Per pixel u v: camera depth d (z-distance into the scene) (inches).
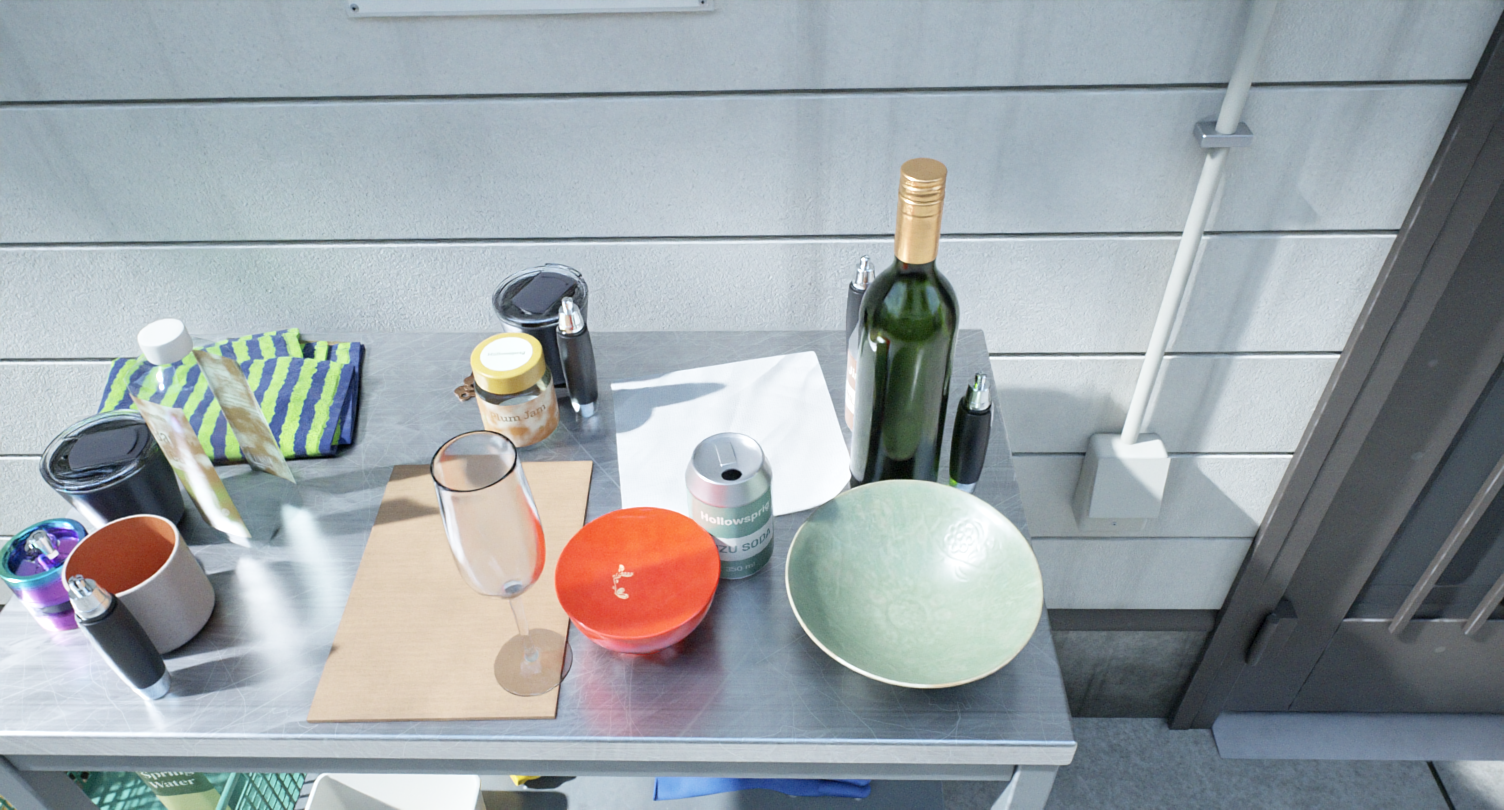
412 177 38.45
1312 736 61.70
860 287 36.73
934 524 31.82
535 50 34.99
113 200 39.47
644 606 29.07
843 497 31.77
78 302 42.89
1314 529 49.80
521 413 35.54
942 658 28.91
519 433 36.11
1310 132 36.29
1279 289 40.88
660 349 40.89
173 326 29.62
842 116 36.34
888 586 31.43
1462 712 62.51
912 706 29.03
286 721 29.25
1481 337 42.83
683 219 39.39
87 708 29.74
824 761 28.97
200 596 31.07
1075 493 48.68
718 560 29.70
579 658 30.50
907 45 34.54
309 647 31.06
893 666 28.39
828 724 28.70
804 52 34.79
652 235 39.92
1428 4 33.18
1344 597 54.84
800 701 29.25
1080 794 59.65
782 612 31.50
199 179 38.75
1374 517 50.51
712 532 30.54
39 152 38.14
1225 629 55.33
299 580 32.93
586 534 30.67
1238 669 57.98
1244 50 33.56
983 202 38.55
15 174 38.81
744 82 35.58
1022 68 34.98
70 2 34.28
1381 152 36.74
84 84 36.26
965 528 31.44
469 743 28.80
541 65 35.35
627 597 29.37
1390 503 49.80
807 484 35.25
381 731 28.93
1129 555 52.21
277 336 40.50
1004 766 29.61
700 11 33.94
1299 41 34.10
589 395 37.34
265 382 38.04
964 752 28.44
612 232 39.87
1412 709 62.01
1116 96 35.57
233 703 29.72
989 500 34.58
